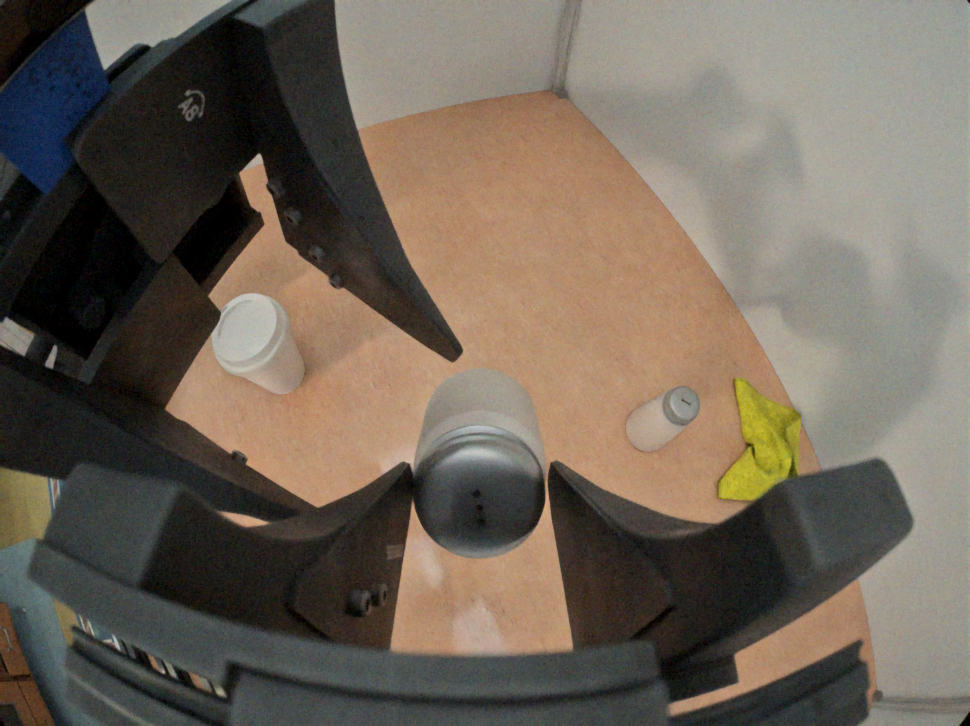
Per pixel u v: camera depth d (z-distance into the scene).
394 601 0.111
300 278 0.567
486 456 0.117
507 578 0.433
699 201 0.581
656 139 0.606
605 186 0.669
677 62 0.478
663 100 0.547
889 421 0.354
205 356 0.513
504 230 0.615
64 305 0.070
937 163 0.193
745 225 0.513
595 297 0.579
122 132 0.051
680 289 0.595
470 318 0.555
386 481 0.113
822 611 0.403
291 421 0.488
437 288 0.570
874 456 0.386
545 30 0.637
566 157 0.692
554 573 0.437
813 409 0.490
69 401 0.053
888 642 0.323
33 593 0.804
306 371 0.514
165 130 0.062
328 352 0.526
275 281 0.564
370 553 0.090
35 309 0.061
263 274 0.567
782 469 0.461
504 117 0.730
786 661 0.376
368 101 0.655
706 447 0.502
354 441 0.484
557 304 0.570
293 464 0.468
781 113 0.368
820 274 0.416
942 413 0.266
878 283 0.331
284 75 0.069
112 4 0.240
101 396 0.070
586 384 0.528
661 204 0.664
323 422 0.490
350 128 0.094
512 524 0.119
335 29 0.072
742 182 0.484
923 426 0.298
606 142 0.720
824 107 0.304
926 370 0.285
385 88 0.644
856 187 0.315
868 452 0.396
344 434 0.487
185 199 0.083
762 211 0.473
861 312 0.369
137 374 0.098
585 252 0.609
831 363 0.439
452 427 0.142
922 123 0.189
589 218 0.636
